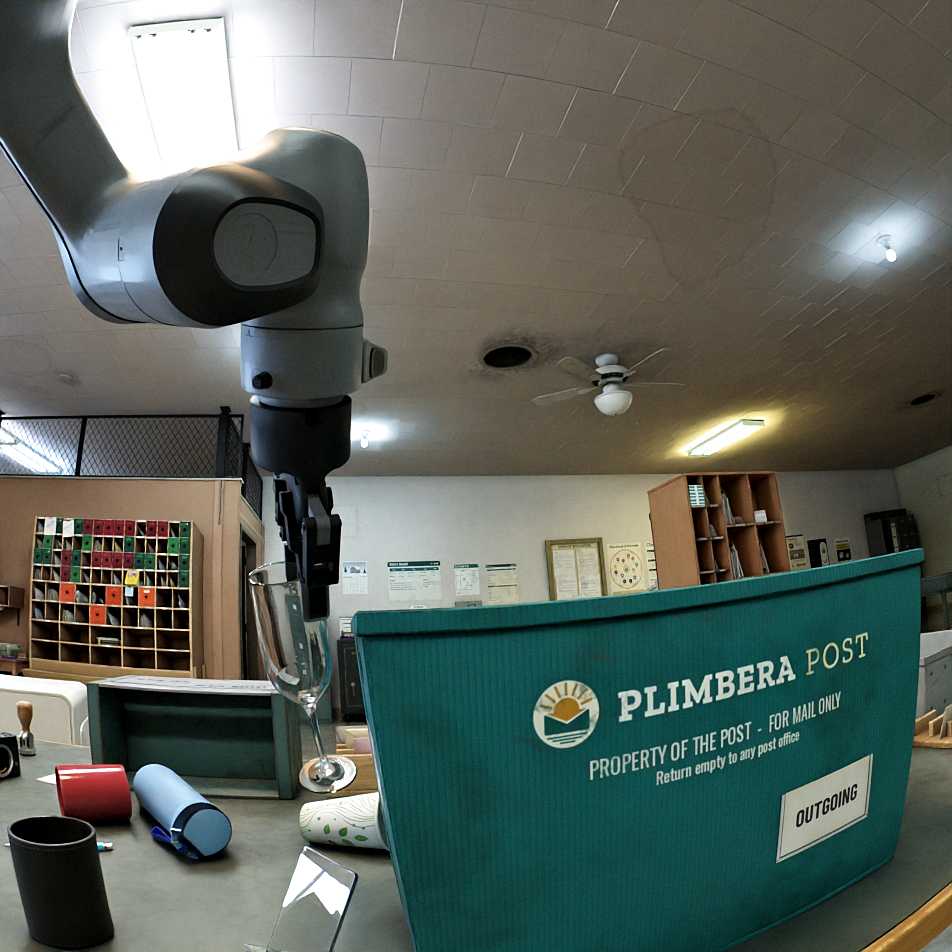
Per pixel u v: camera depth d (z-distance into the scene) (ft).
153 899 1.227
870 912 0.851
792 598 1.139
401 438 19.763
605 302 11.915
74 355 11.859
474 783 0.917
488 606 0.990
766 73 5.889
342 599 22.457
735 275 10.860
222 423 15.799
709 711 1.039
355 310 1.217
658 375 15.798
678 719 1.022
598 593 24.717
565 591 24.441
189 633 12.713
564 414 18.484
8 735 2.140
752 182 8.096
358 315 1.230
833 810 1.048
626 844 0.941
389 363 14.181
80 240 0.940
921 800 1.347
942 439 25.219
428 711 0.931
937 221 8.354
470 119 6.987
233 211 0.838
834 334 13.390
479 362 14.431
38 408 14.457
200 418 16.592
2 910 0.868
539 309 12.116
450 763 0.917
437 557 23.814
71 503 14.045
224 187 0.823
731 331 13.291
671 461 25.131
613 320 12.690
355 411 17.090
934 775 1.500
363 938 1.173
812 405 18.838
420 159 7.688
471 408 17.496
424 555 23.726
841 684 1.125
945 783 1.388
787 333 13.381
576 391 14.752
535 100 6.682
